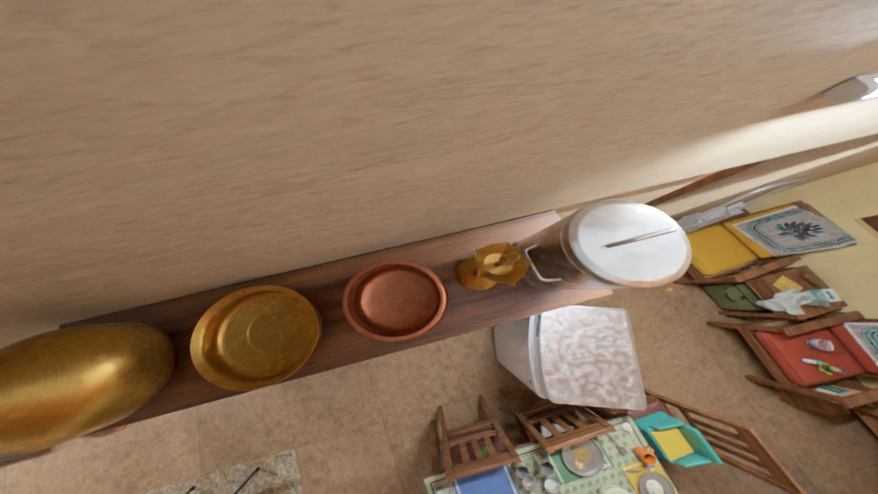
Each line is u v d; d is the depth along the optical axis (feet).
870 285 6.283
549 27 0.464
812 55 0.769
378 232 1.427
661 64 0.639
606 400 4.585
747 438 4.571
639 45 0.560
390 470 6.677
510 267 1.312
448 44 0.448
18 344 1.203
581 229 1.107
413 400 7.278
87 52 0.335
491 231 1.971
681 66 0.666
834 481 6.472
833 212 6.375
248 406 7.276
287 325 1.705
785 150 1.967
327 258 1.715
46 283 1.000
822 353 6.450
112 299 1.417
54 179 0.521
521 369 5.586
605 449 4.868
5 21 0.290
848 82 0.986
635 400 4.579
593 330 5.043
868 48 0.809
